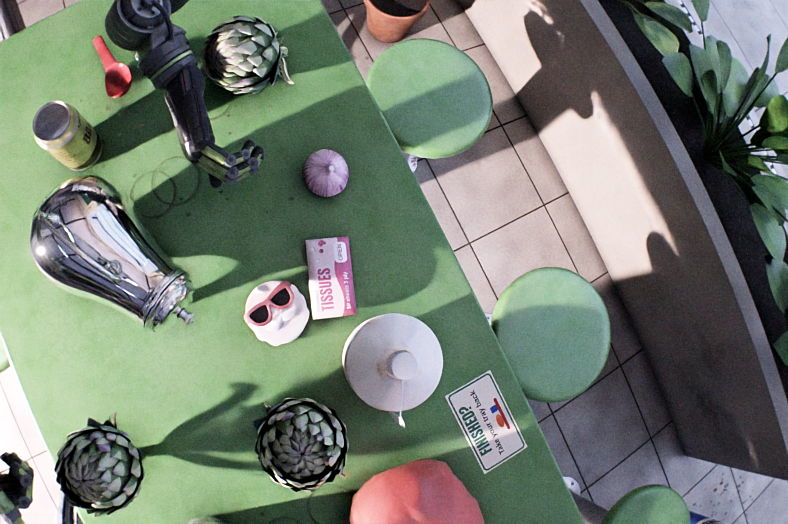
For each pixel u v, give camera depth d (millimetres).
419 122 1049
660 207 1222
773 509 1566
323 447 503
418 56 1077
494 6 1476
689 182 1103
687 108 1228
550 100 1459
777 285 1068
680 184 1120
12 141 600
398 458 633
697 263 1170
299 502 599
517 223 1540
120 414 575
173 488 572
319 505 603
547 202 1572
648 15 1265
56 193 479
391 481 547
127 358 589
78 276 483
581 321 1043
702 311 1216
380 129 705
